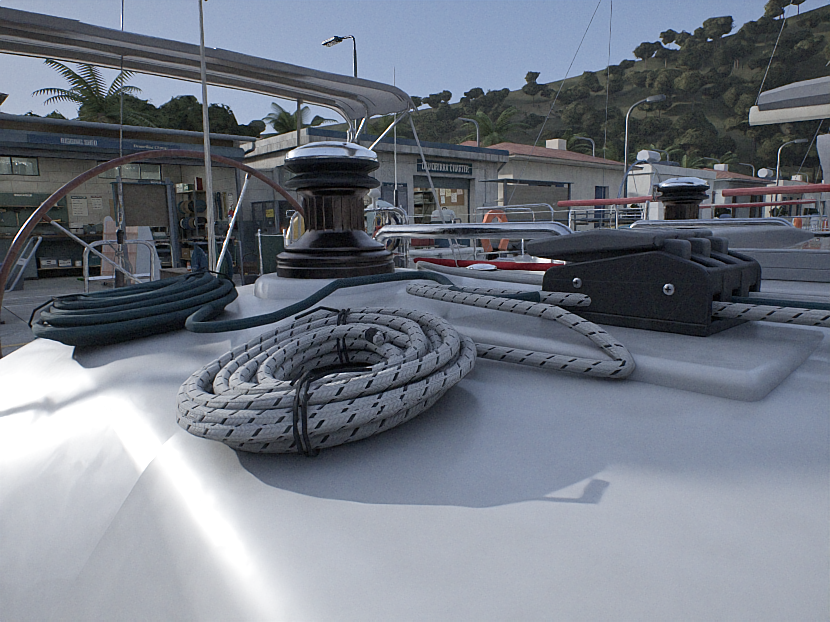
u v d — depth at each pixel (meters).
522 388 0.329
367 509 0.225
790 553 0.175
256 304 0.686
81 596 0.299
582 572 0.177
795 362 0.317
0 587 0.358
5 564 0.368
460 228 0.781
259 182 12.404
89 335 0.548
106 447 0.384
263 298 0.720
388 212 4.233
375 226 4.311
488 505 0.218
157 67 3.339
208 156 2.312
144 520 0.292
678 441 0.249
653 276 0.387
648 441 0.252
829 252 0.525
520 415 0.294
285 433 0.259
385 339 0.364
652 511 0.203
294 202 2.948
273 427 0.260
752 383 0.278
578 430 0.270
